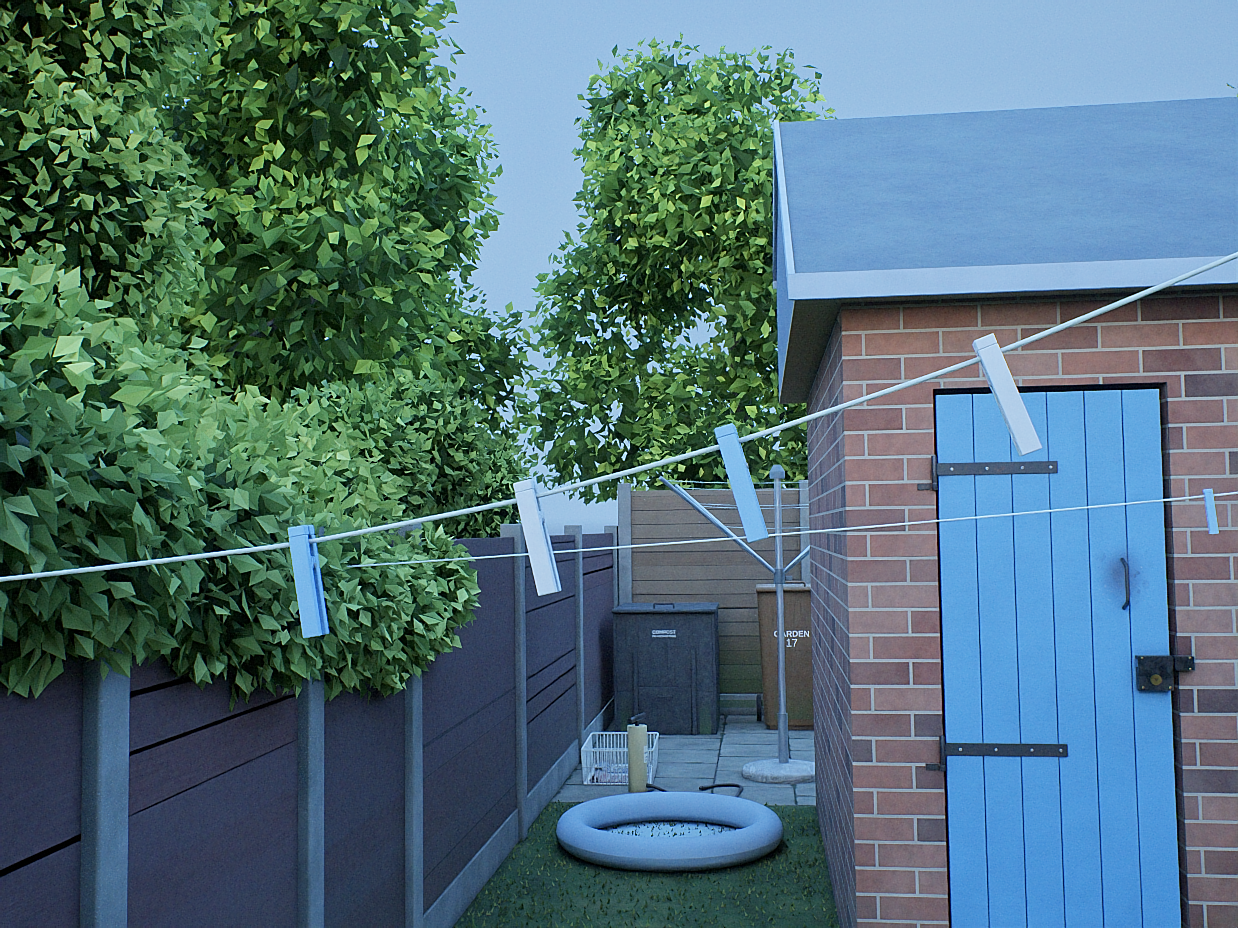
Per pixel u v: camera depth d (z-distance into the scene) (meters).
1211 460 3.524
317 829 3.093
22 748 1.930
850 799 3.729
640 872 5.186
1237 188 4.025
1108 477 3.552
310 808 3.053
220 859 2.616
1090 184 4.196
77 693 2.085
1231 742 3.478
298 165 8.405
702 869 5.155
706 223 10.840
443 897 4.369
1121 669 3.521
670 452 10.385
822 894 4.819
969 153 4.697
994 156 4.628
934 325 3.637
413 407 6.400
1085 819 3.511
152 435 2.132
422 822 4.035
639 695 8.657
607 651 9.161
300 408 4.129
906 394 3.636
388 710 3.799
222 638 2.433
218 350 7.907
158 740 2.359
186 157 4.159
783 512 9.514
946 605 3.588
